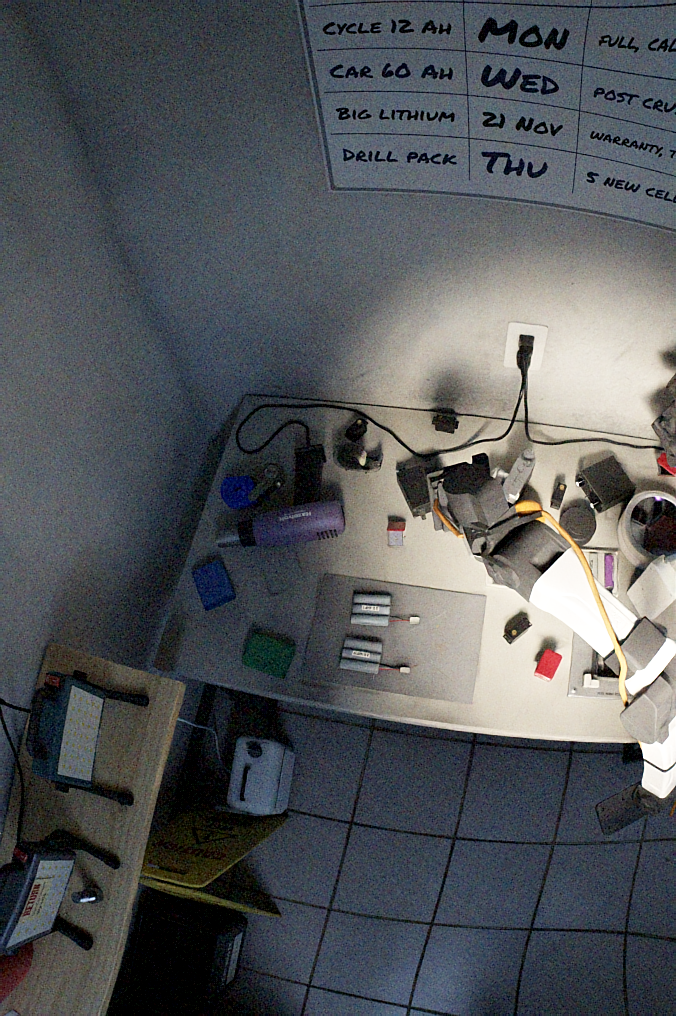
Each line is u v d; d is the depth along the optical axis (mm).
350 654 986
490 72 586
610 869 1286
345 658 987
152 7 557
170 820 1449
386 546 1104
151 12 564
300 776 1587
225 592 1066
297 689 985
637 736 590
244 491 1168
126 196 890
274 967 1249
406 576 1069
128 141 781
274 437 1264
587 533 1033
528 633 984
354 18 551
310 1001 1181
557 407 1156
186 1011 1013
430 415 1246
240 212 898
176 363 1297
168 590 1392
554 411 1169
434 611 1025
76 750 711
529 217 791
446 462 1182
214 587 1075
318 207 864
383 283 981
